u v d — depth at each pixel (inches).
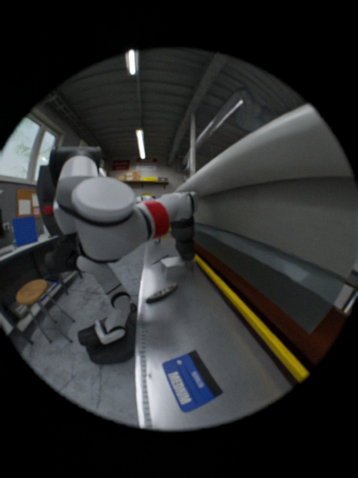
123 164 135.45
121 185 4.46
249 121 23.25
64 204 2.57
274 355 2.73
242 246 73.47
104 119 48.22
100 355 14.26
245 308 7.02
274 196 5.52
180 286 13.64
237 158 4.95
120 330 21.03
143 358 4.42
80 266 13.43
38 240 24.94
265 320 6.54
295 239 4.47
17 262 16.13
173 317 8.67
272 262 46.07
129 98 32.38
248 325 6.63
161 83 21.72
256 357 3.35
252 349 4.16
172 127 74.96
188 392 2.00
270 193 5.80
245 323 6.95
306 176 2.06
